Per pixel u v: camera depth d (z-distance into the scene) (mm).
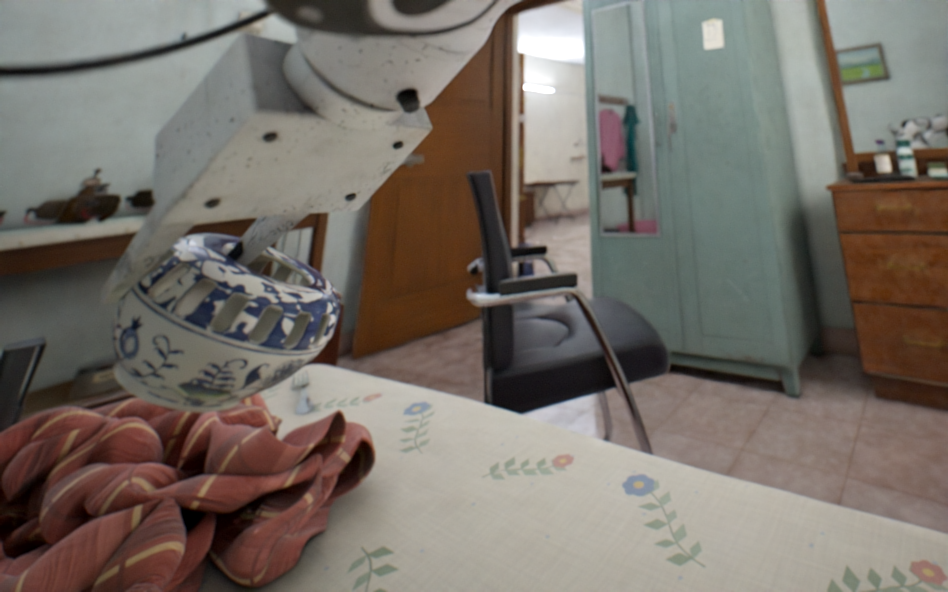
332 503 593
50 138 1968
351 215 2827
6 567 481
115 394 877
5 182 1864
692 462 1498
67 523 503
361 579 490
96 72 2104
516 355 1190
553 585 469
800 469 1438
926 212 1816
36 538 529
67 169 1987
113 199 1768
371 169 311
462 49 266
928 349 1722
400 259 2812
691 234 2162
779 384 1953
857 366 2071
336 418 605
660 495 579
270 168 263
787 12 2723
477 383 2153
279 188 277
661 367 1195
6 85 1911
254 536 502
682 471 620
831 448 1527
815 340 2217
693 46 2386
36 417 599
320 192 298
